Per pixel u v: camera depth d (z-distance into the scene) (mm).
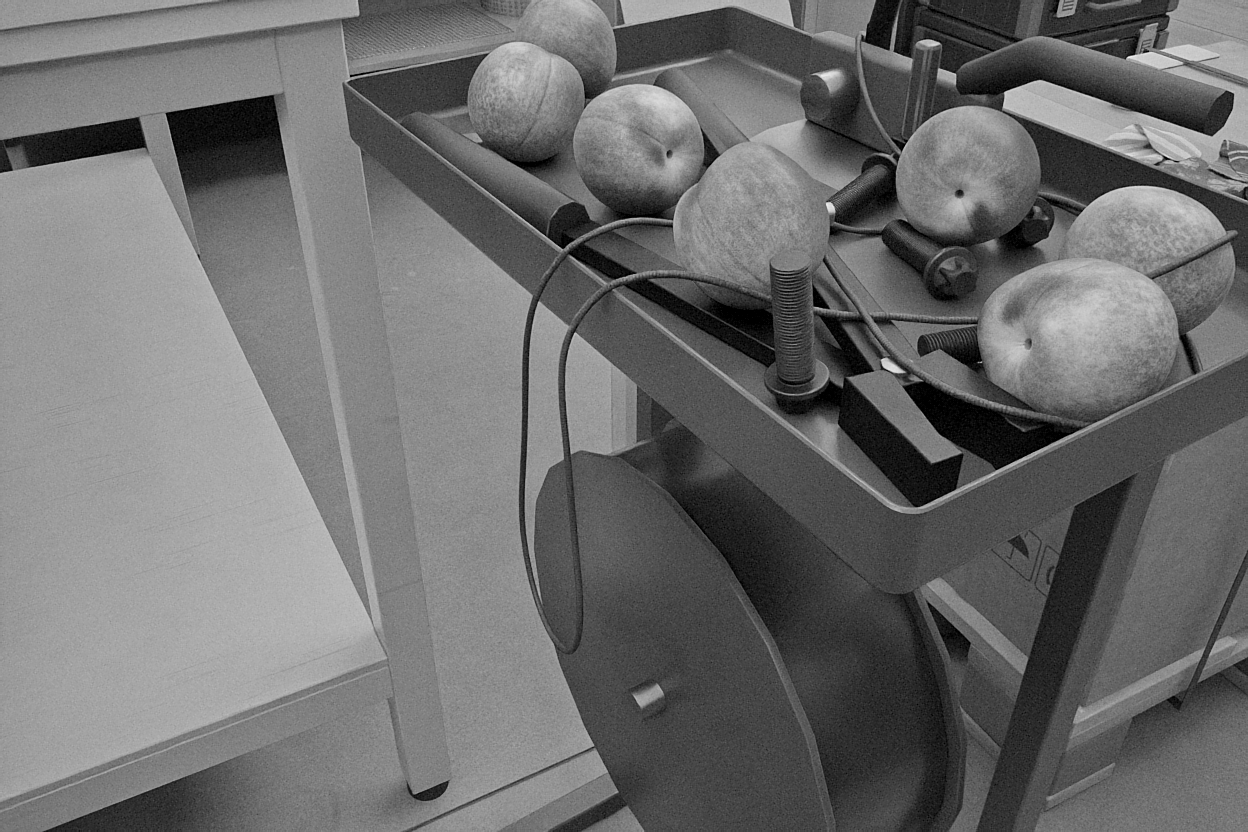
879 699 655
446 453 1700
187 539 1192
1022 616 1156
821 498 389
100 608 1109
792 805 657
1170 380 480
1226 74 1445
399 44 2552
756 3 2241
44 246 1759
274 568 1155
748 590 647
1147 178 584
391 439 927
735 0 2223
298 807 1192
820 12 2610
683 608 699
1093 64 539
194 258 1722
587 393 1830
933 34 3043
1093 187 613
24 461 1305
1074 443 389
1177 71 1476
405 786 1213
